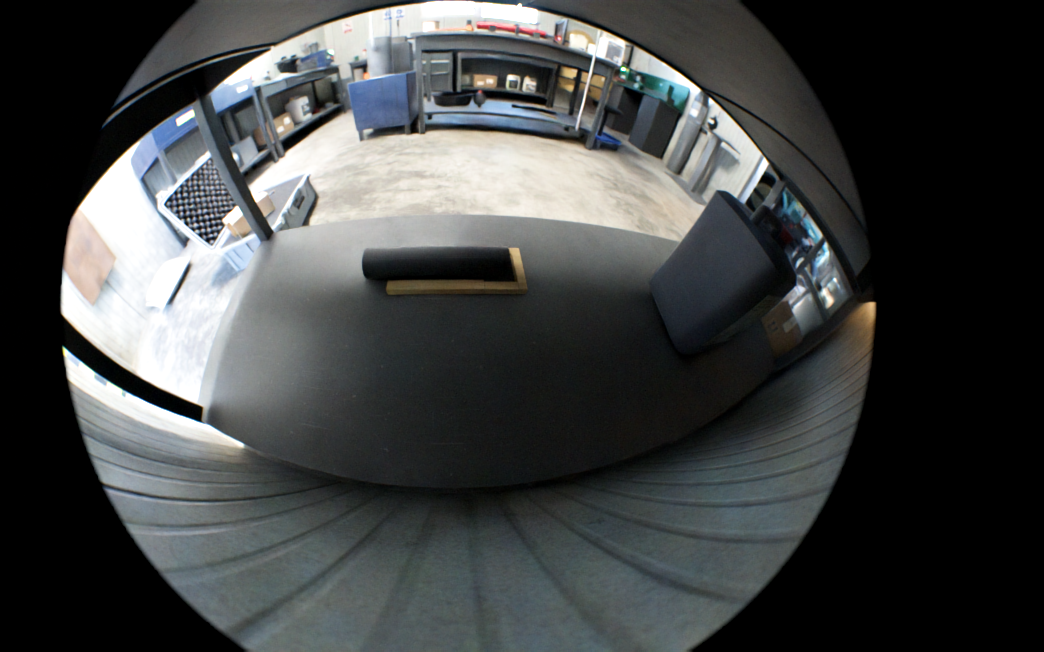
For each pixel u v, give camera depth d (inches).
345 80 90.44
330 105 88.39
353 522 7.89
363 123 54.82
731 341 16.56
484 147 54.90
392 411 13.52
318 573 2.85
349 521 7.89
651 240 24.67
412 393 14.25
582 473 17.38
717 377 14.32
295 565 2.72
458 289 17.96
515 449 12.53
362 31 68.91
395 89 46.92
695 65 4.29
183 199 15.96
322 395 13.58
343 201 39.28
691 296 13.84
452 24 74.64
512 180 44.29
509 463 12.05
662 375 14.93
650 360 15.70
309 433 12.02
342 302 17.70
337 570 3.40
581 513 8.64
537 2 5.59
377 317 17.11
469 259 17.45
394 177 44.01
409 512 11.04
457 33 32.85
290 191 32.43
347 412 13.18
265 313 16.70
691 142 56.22
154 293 20.08
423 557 5.54
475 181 43.17
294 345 15.36
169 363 17.71
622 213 41.51
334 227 22.96
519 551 5.88
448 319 17.28
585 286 19.54
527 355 15.95
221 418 10.86
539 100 122.01
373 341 16.05
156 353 17.55
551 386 14.76
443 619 2.05
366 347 15.77
